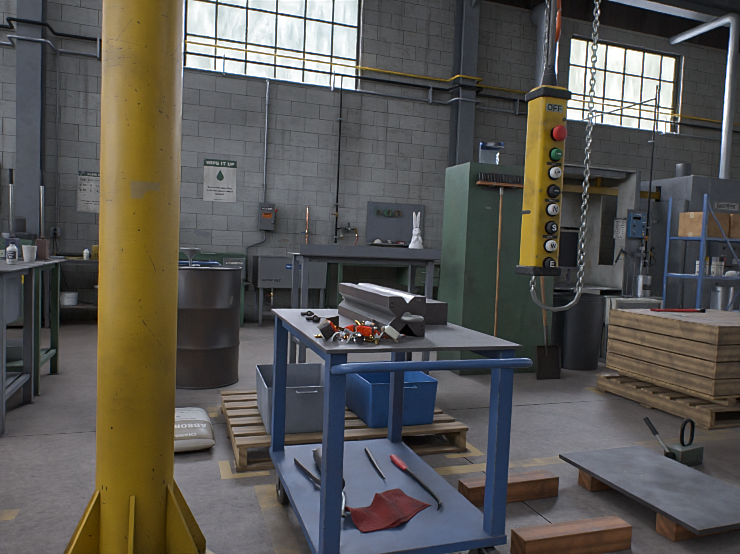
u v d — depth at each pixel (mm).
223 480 2531
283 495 2263
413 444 3097
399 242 8304
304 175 7913
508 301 4964
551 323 5126
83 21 6907
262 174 7725
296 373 3321
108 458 1601
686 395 3935
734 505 2240
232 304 4181
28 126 6529
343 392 1532
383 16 8136
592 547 2023
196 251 4273
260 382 3021
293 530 2115
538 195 1278
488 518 1731
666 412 3955
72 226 7013
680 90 10015
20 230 6313
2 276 2913
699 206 8205
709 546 2124
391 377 2523
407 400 2984
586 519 2110
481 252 4845
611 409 3974
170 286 1647
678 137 10042
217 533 2070
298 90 7809
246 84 7579
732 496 2326
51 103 6853
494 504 1712
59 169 6927
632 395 4196
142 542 1627
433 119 8492
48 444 2876
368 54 8100
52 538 1990
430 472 2188
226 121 7527
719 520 2105
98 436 1625
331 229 8090
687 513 2153
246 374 4571
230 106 7531
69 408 3485
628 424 3634
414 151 8426
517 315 5003
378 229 8301
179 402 3710
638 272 7993
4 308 2944
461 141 8333
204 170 7473
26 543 1951
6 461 2641
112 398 1588
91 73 6972
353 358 5402
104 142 1574
